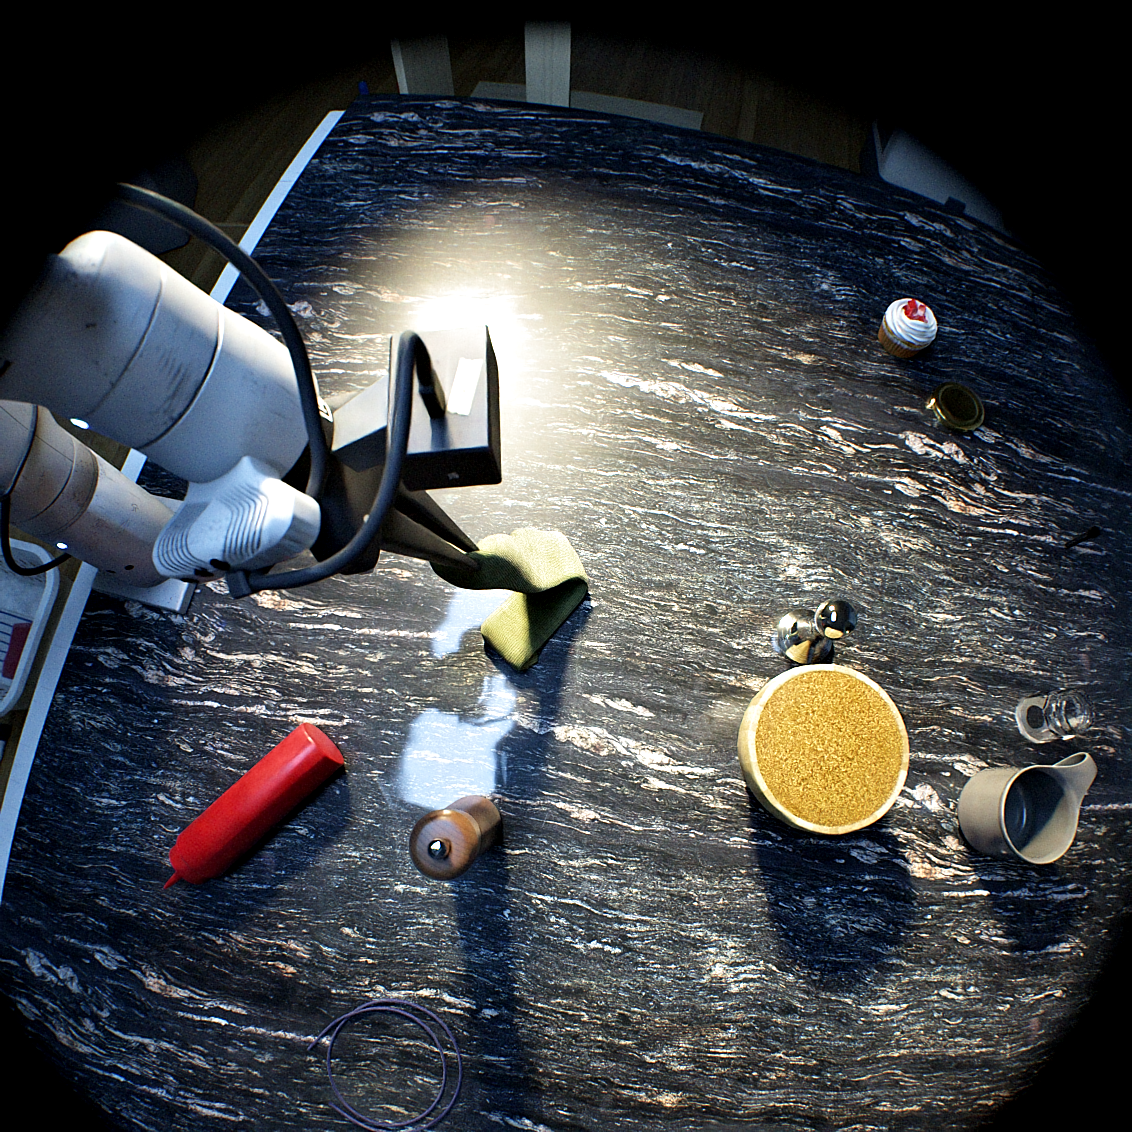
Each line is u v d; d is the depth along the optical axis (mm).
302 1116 478
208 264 1528
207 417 203
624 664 563
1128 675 559
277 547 219
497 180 694
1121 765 539
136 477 611
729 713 553
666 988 503
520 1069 489
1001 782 482
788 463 607
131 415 186
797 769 444
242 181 1606
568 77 925
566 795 538
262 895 520
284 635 570
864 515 595
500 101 733
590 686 559
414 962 508
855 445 612
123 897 517
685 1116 479
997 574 582
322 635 570
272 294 183
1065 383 637
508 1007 500
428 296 653
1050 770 470
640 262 663
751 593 578
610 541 589
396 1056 491
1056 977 496
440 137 715
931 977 501
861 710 455
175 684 560
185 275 1522
